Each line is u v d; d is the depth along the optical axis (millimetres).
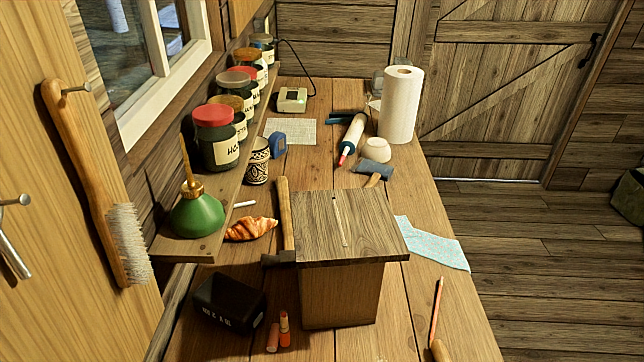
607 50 2145
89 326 431
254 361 671
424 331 727
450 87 2348
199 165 801
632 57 2139
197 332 713
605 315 1847
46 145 355
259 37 1236
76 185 398
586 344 1720
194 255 596
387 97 1238
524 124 2484
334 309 696
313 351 688
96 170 399
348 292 673
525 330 1763
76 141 368
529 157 2601
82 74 403
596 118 2347
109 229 428
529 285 1975
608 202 2567
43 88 337
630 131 2394
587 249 2202
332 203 704
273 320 737
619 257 2160
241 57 1022
